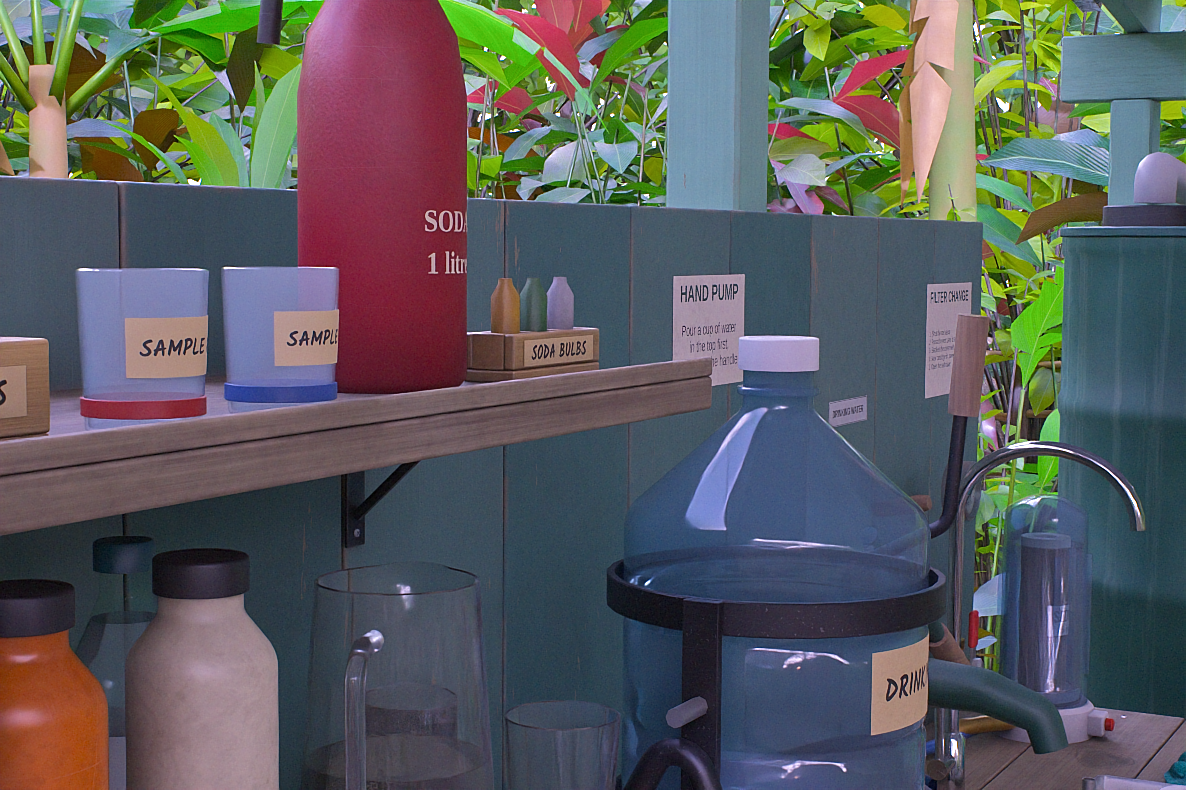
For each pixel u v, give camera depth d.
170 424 0.762
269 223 1.239
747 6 2.077
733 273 1.914
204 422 0.780
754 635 1.326
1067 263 2.912
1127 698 2.783
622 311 1.698
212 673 0.869
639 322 1.729
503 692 1.543
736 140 2.075
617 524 1.709
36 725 0.784
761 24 2.114
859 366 2.258
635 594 1.381
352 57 1.048
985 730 2.450
